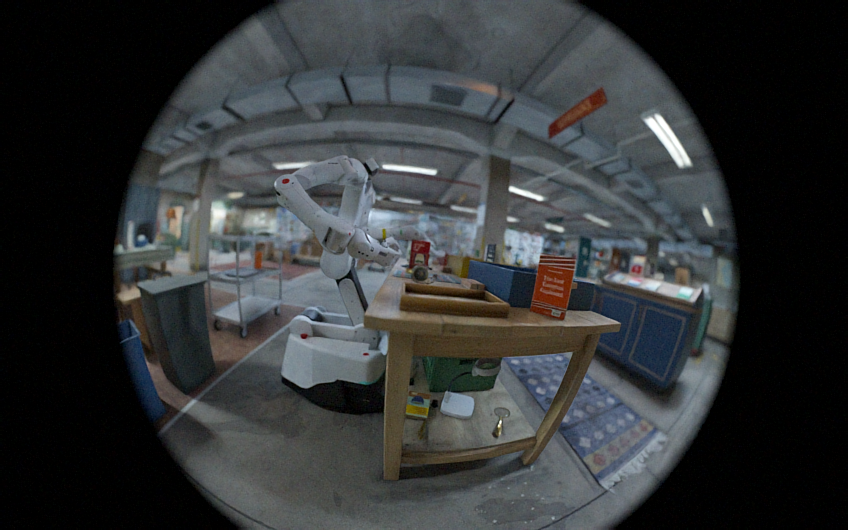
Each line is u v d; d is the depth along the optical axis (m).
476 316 0.458
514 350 0.504
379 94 1.765
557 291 0.494
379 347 1.133
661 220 3.365
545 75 1.243
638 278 1.444
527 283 0.576
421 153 4.608
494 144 2.849
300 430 0.676
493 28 0.933
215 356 0.886
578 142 1.909
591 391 1.110
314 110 2.255
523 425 0.693
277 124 2.468
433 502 0.452
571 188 3.920
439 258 1.919
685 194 1.792
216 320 1.185
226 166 4.245
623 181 2.277
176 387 0.437
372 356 0.891
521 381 1.344
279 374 1.023
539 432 0.616
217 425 0.443
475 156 3.661
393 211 9.799
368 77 1.445
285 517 0.228
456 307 0.448
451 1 0.660
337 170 0.694
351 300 1.008
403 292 0.460
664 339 0.886
